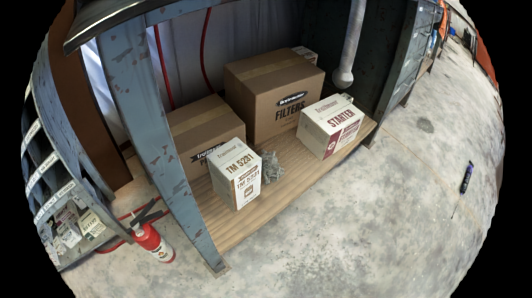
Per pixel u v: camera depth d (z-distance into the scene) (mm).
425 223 926
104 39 151
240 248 881
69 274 595
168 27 932
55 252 539
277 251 878
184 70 1151
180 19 943
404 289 709
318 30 1179
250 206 822
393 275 771
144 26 175
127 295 664
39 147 407
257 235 922
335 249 880
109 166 896
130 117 224
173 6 185
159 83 1087
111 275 708
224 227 764
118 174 960
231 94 998
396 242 879
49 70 425
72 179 475
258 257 859
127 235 780
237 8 1100
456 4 3707
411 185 1083
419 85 1767
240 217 792
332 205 1018
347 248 881
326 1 1026
